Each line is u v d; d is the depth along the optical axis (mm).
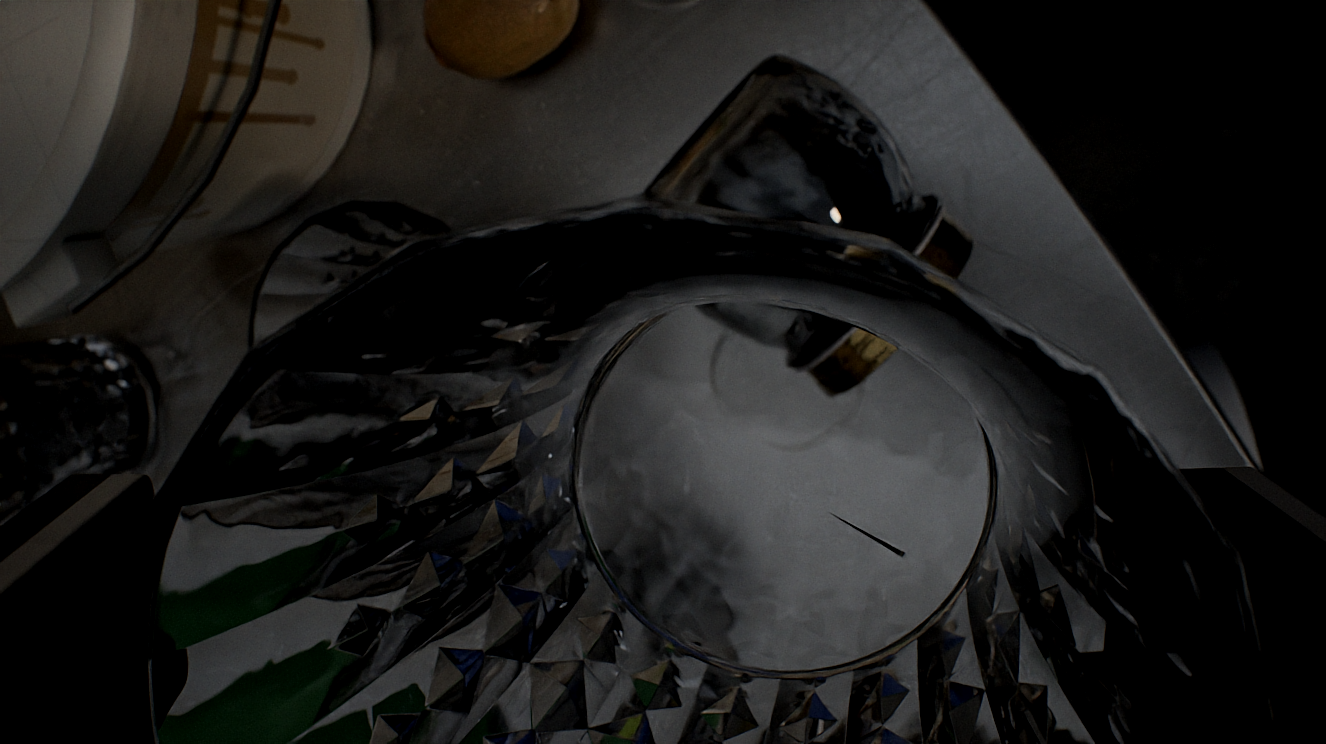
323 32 404
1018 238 406
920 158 410
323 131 429
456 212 453
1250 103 760
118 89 285
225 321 484
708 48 422
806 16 412
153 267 489
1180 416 401
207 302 485
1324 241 1136
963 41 1198
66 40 287
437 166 452
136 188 330
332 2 410
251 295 479
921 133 409
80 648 85
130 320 496
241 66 351
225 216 412
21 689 75
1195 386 398
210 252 481
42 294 319
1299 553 79
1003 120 401
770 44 416
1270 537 82
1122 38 1054
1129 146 1173
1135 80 1162
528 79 439
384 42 450
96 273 323
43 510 89
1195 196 1164
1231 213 1157
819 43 412
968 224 409
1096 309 403
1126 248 1189
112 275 326
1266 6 573
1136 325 400
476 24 398
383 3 448
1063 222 401
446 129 449
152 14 294
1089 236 400
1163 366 400
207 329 487
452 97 447
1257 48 648
